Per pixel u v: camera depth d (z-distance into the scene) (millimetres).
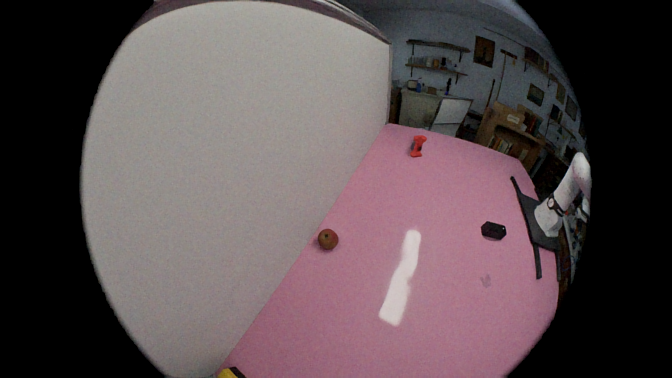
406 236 421
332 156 437
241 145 181
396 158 717
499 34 626
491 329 149
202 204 148
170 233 110
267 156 229
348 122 469
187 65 81
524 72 699
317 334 256
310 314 294
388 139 869
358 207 527
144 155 73
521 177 491
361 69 439
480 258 309
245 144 186
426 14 1084
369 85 549
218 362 147
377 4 1159
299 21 170
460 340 171
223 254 187
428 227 428
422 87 1926
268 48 155
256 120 190
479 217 408
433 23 1138
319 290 339
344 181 588
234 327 213
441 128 1315
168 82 72
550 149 724
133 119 52
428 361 161
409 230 434
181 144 109
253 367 174
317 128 330
